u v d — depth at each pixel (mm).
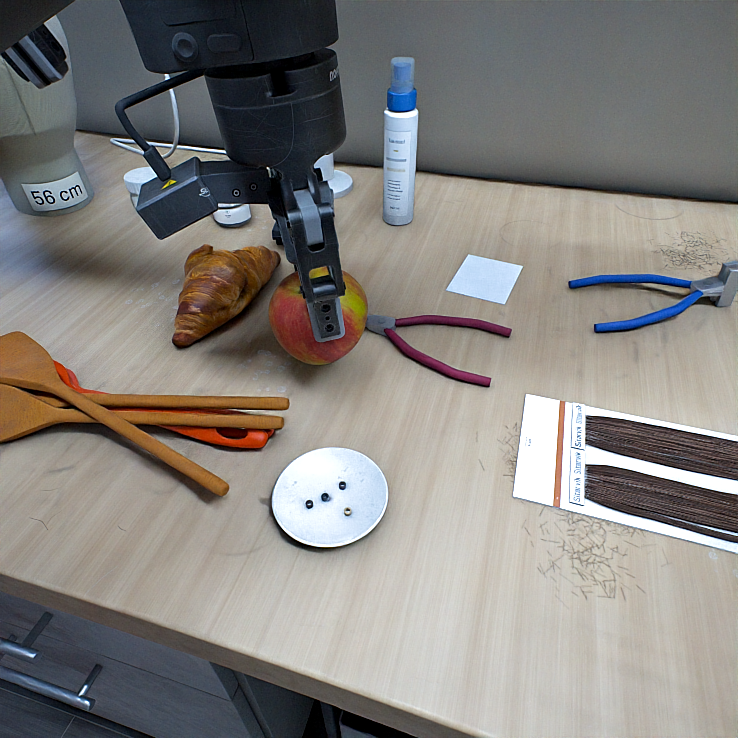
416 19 638
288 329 381
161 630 308
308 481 364
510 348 469
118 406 400
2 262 583
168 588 316
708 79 596
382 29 655
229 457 385
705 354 460
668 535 336
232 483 369
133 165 772
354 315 387
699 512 345
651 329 486
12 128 571
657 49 591
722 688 276
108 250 600
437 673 281
